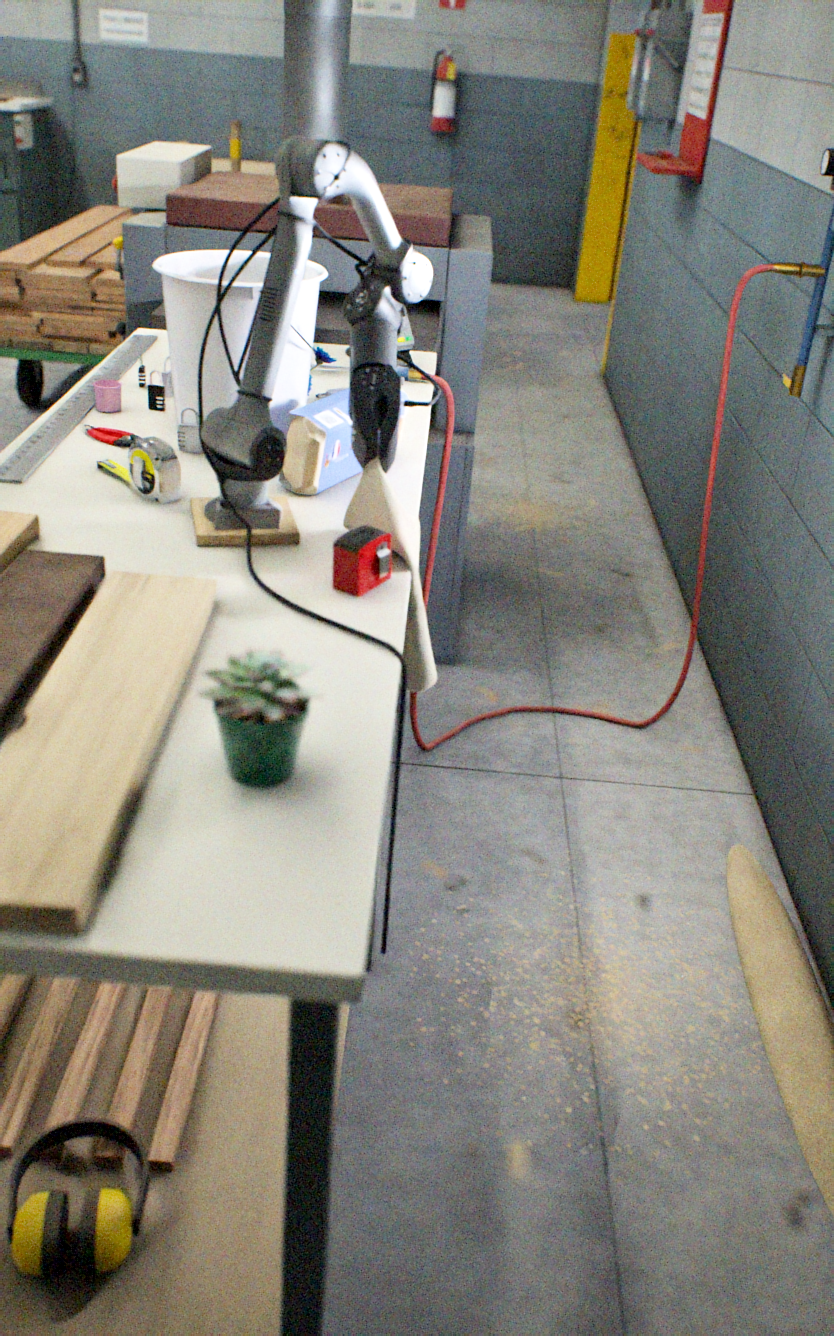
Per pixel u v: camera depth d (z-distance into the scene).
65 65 7.509
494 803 2.640
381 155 7.659
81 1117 1.554
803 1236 1.732
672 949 2.258
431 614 3.124
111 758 1.080
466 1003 2.093
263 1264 1.391
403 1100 1.897
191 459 1.883
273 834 1.043
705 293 3.752
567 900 2.363
